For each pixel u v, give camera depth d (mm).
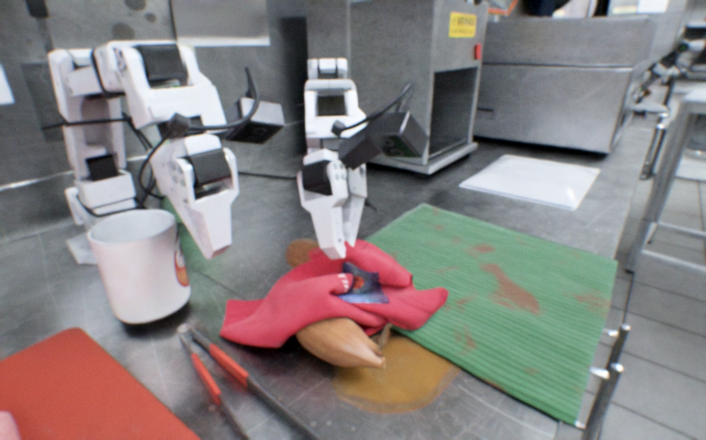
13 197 545
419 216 614
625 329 550
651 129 1196
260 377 326
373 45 753
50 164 581
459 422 285
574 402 296
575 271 463
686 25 3425
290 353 350
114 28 602
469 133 929
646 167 3661
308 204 367
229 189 316
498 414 291
